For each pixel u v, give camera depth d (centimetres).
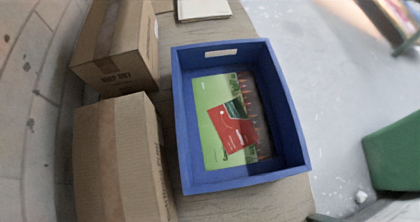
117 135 35.2
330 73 85.0
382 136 56.0
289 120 42.3
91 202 30.0
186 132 47.5
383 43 97.4
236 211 43.5
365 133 72.1
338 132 72.8
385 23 108.6
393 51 95.0
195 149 48.7
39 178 30.5
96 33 40.3
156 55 58.0
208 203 44.5
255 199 44.6
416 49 99.2
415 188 37.5
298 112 76.9
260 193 45.1
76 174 32.0
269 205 43.8
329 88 81.5
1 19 21.0
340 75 84.6
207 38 64.9
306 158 36.6
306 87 81.6
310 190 44.6
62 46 45.7
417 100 78.8
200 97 54.3
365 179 63.8
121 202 30.2
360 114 75.9
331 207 60.8
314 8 106.7
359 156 68.1
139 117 36.6
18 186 23.7
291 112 40.8
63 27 45.6
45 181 32.3
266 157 47.4
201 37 65.1
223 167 46.7
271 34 94.6
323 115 76.1
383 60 90.6
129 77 46.6
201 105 53.3
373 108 77.0
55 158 38.2
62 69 45.8
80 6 55.2
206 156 47.9
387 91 81.2
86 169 32.5
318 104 78.2
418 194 40.5
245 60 57.3
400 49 83.6
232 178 45.7
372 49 93.8
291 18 100.8
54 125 40.1
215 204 44.4
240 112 52.2
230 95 54.4
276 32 95.3
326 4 110.2
